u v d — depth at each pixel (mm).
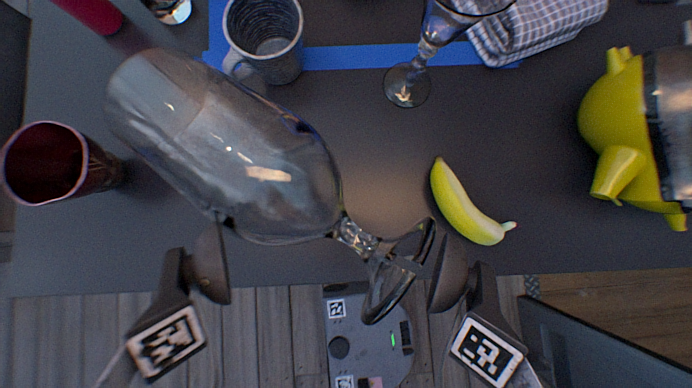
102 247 348
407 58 380
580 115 334
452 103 373
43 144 295
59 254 346
